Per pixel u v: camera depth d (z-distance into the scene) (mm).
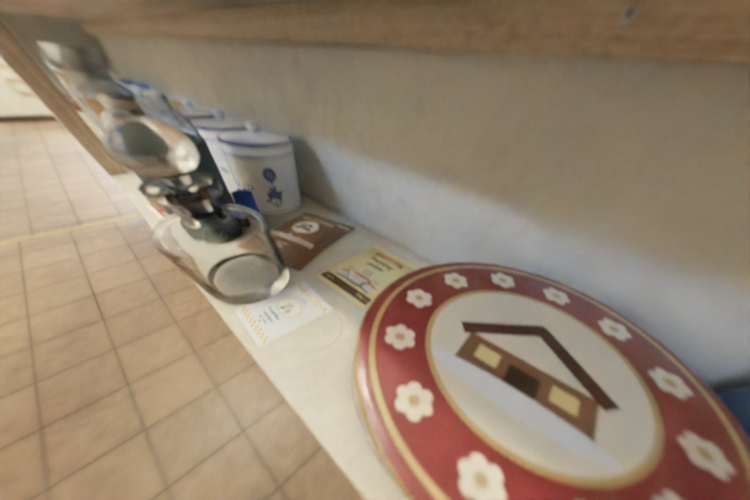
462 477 111
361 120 309
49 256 1195
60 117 421
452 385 143
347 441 186
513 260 280
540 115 189
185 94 661
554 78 172
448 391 140
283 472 641
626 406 142
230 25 338
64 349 845
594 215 203
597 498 109
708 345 203
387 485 168
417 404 133
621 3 125
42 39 872
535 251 256
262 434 702
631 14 124
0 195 1598
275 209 439
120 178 513
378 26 209
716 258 170
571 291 219
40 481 591
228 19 333
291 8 257
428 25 185
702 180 154
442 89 224
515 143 211
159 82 748
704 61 120
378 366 149
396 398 135
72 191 1719
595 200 197
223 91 508
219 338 927
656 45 125
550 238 238
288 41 286
